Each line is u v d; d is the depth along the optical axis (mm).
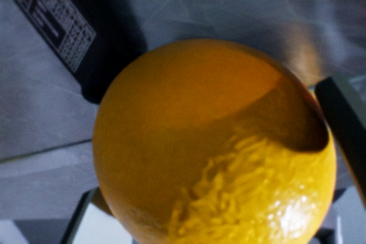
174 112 80
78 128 183
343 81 78
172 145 78
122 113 88
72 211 222
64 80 171
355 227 1100
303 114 84
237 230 77
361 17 114
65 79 170
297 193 79
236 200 76
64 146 191
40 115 188
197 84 83
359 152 58
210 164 76
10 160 215
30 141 202
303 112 85
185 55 91
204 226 78
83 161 190
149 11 139
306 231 85
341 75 81
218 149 76
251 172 76
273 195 76
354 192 1037
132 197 85
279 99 83
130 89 90
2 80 186
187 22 137
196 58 89
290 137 79
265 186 76
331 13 117
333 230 458
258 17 127
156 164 80
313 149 82
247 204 76
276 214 78
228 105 79
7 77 183
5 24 166
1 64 180
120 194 88
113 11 144
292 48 128
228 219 77
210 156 76
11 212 253
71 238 94
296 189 78
